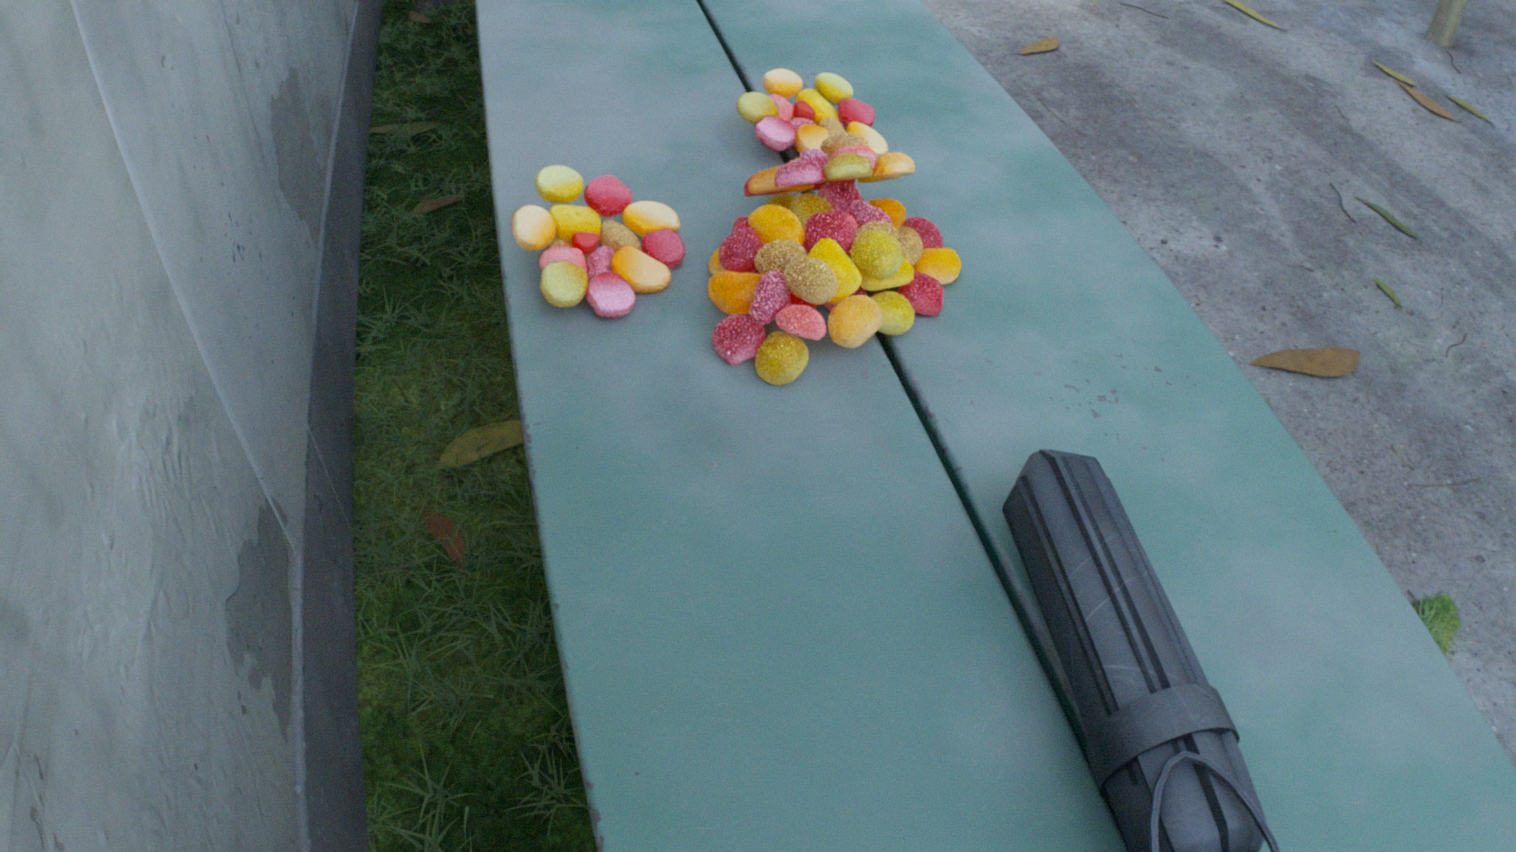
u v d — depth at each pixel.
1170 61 1.768
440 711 0.845
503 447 1.050
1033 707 0.381
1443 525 1.021
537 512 0.440
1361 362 1.205
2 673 0.299
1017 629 0.406
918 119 0.681
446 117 1.527
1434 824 0.342
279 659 0.654
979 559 0.429
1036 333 0.532
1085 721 0.349
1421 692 0.384
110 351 0.453
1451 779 0.355
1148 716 0.325
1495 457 1.097
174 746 0.442
